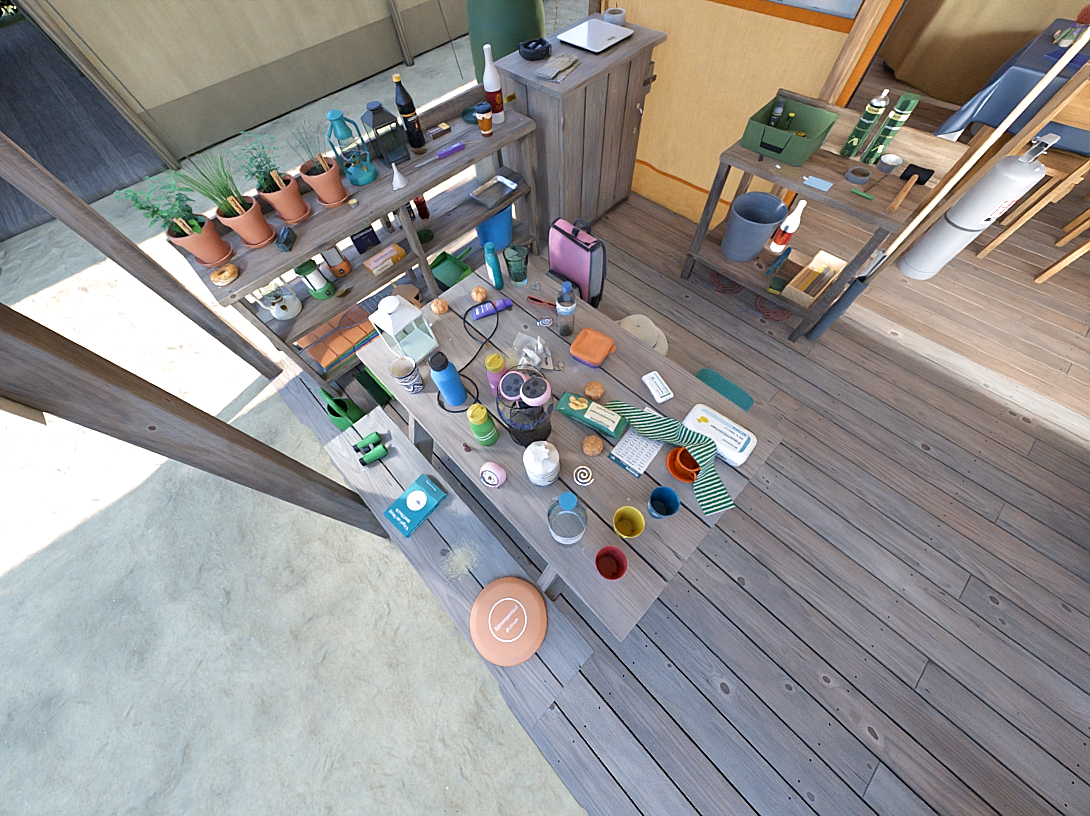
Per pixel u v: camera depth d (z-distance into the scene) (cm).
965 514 164.1
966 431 181.7
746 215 214.0
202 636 158.5
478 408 98.0
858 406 190.9
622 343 125.3
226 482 190.8
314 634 156.4
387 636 154.5
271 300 168.5
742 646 145.9
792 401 194.3
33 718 148.2
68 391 60.0
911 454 177.8
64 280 271.7
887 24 149.0
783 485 174.2
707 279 237.8
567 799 128.4
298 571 168.5
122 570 173.2
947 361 200.3
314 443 198.0
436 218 204.3
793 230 204.8
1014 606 147.4
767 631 147.8
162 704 147.9
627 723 136.9
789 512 169.4
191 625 160.6
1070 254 207.5
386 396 204.2
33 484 196.4
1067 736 129.2
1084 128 182.6
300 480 109.2
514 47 226.8
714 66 197.9
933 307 217.6
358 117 362.8
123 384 65.8
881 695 136.8
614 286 239.5
